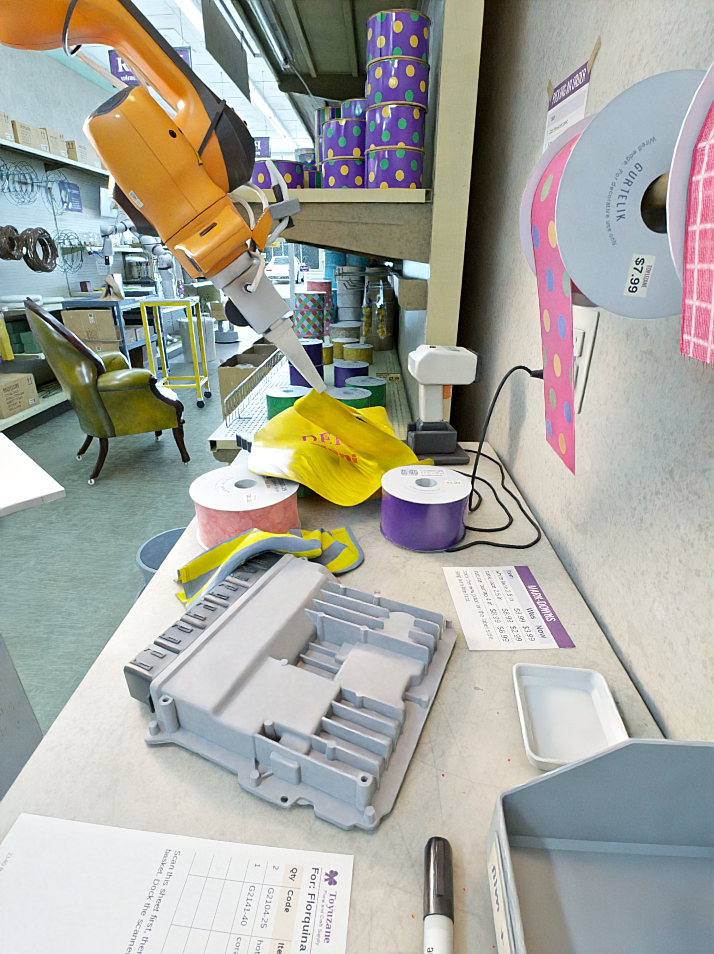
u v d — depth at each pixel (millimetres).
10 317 3865
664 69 384
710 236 133
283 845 286
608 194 230
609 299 250
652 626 397
